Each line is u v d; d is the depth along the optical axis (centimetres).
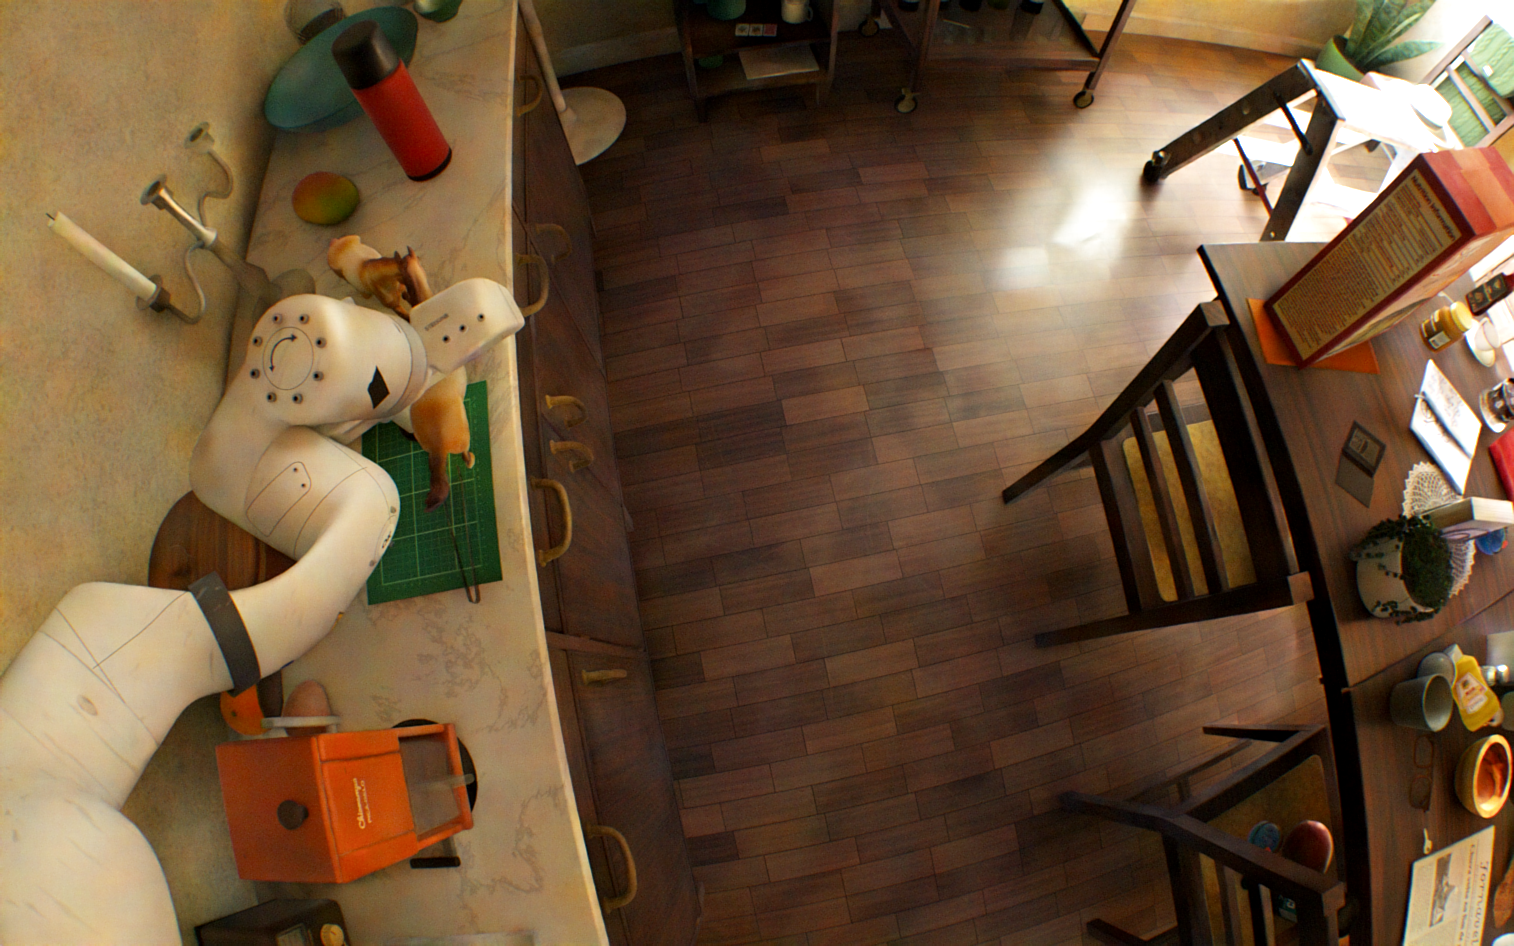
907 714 149.9
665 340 173.0
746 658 153.3
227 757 40.3
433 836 54.9
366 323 34.6
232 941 44.9
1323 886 56.6
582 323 135.3
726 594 156.9
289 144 88.6
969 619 155.1
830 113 193.3
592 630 97.8
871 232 181.3
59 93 40.8
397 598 69.4
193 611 23.7
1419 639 77.6
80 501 49.4
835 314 174.6
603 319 174.7
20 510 40.4
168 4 56.8
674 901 104.0
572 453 107.6
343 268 67.4
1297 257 94.6
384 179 85.1
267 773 40.1
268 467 31.2
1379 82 154.7
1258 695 148.6
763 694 151.3
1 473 38.1
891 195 184.7
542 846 63.4
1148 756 145.9
